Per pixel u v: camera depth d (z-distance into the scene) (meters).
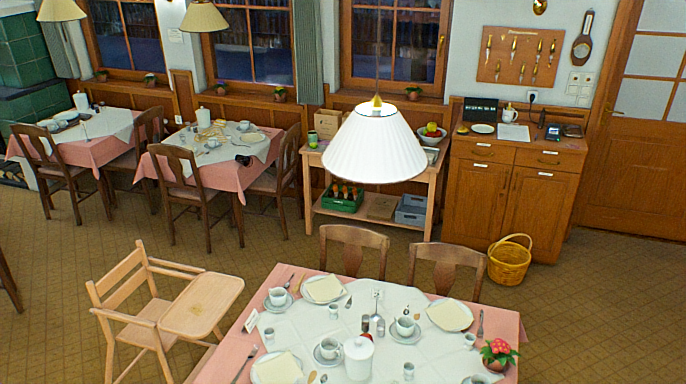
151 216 4.428
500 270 3.518
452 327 2.173
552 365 2.957
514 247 3.705
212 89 4.618
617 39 3.245
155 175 3.805
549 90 3.563
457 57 3.654
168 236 4.153
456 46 3.619
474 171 3.559
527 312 3.349
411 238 4.113
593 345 3.092
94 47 4.804
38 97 4.649
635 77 3.587
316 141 3.825
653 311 3.352
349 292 2.384
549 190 3.447
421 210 4.099
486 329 2.184
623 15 3.171
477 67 3.643
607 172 3.971
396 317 2.157
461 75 3.707
